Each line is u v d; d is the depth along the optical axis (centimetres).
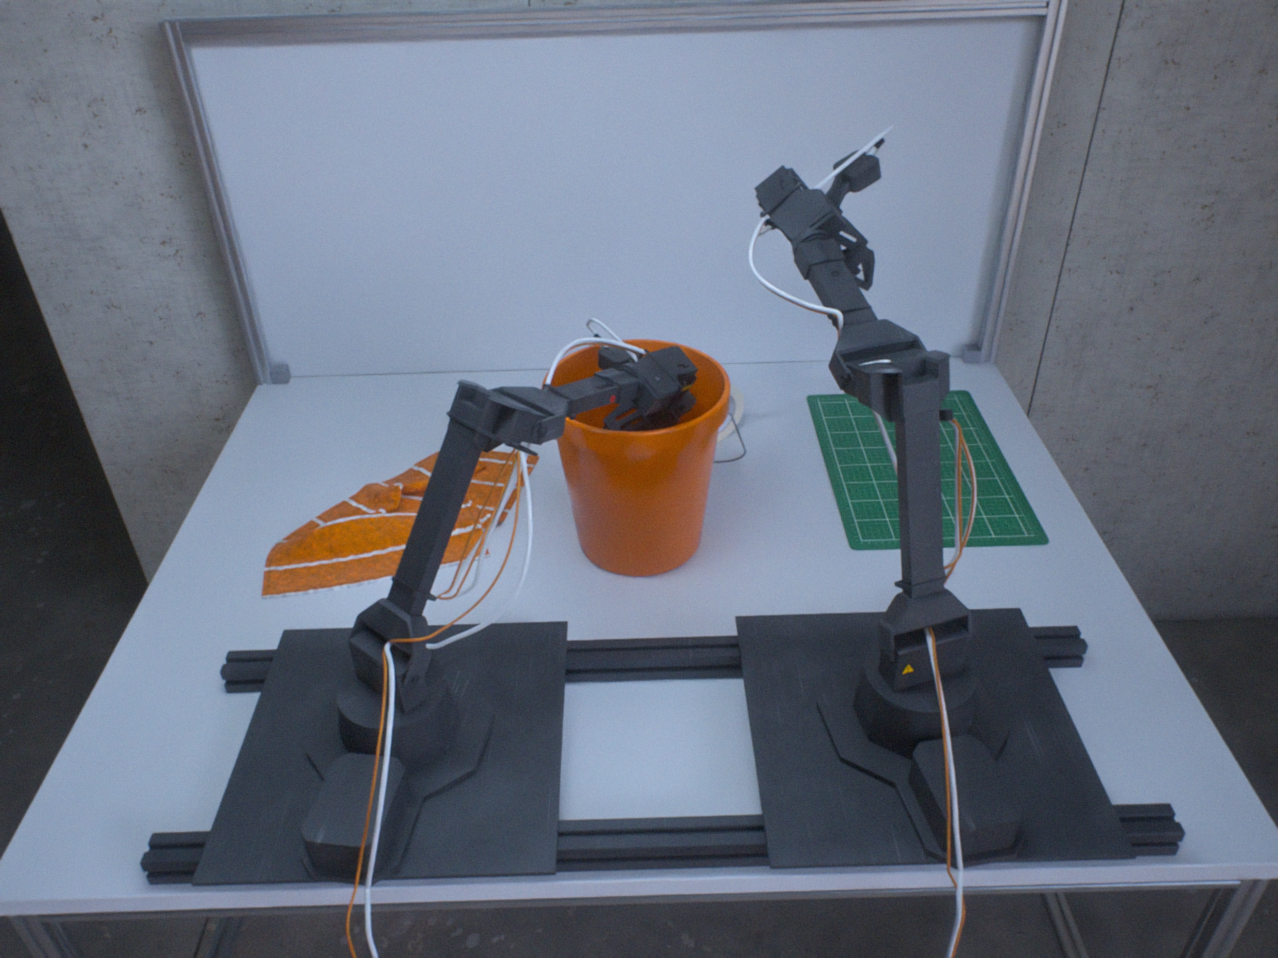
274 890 113.8
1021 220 185.5
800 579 152.7
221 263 196.6
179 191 188.4
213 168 178.0
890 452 116.4
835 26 169.1
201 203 189.8
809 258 120.1
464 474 113.0
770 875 113.6
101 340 205.3
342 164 180.9
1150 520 237.7
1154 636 141.5
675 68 172.5
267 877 109.8
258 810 116.7
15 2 169.8
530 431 114.8
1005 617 138.5
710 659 135.1
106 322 203.1
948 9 165.7
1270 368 215.2
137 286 198.9
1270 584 250.0
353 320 198.2
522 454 113.1
